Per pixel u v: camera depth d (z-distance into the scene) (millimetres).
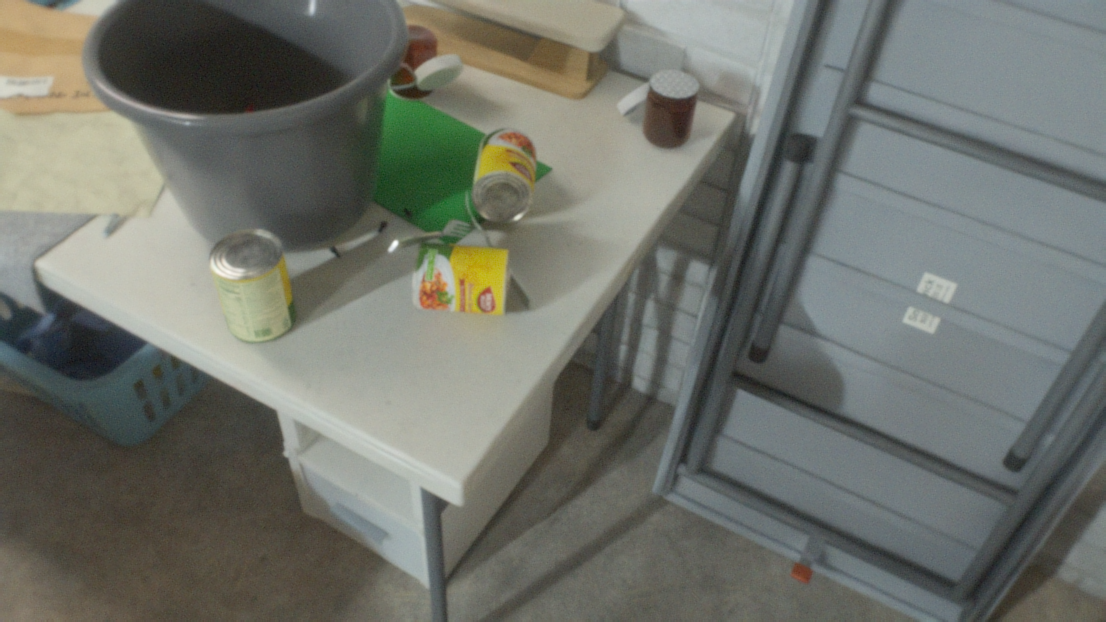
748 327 1470
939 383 1357
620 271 1122
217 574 1600
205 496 1707
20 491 1690
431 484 921
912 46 1134
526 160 1147
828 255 1337
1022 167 1105
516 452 1663
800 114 1248
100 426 1711
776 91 1235
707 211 1546
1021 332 1251
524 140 1174
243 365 985
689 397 1590
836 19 1161
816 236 1331
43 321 1885
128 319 1042
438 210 1175
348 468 1528
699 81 1397
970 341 1299
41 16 1420
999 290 1240
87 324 1773
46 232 1106
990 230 1194
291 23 1155
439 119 1314
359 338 1021
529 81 1385
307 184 1005
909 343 1347
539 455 1814
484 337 1032
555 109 1352
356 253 1115
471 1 1349
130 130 1252
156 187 1176
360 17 1110
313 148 969
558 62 1382
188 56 1125
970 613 1492
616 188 1230
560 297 1082
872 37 1111
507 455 1624
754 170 1311
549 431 1856
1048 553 1645
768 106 1252
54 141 1226
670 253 1647
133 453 1763
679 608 1605
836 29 1168
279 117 895
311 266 1096
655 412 1904
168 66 1105
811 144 1263
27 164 1191
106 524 1654
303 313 1042
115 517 1665
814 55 1198
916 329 1330
